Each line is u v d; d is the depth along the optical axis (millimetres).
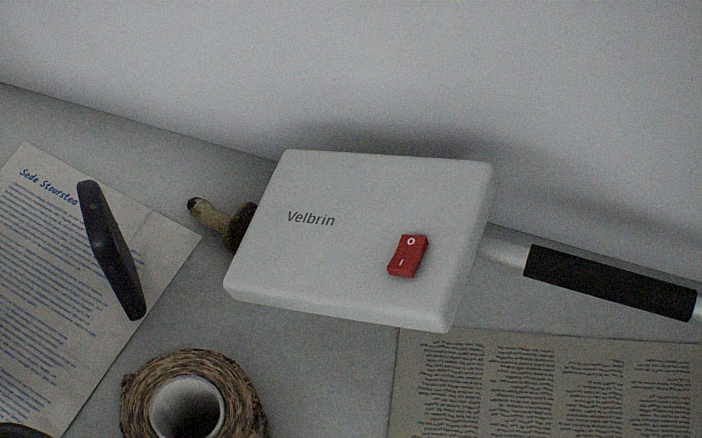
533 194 650
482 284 668
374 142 668
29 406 627
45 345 652
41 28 700
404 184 593
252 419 545
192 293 672
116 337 654
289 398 629
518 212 672
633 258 666
